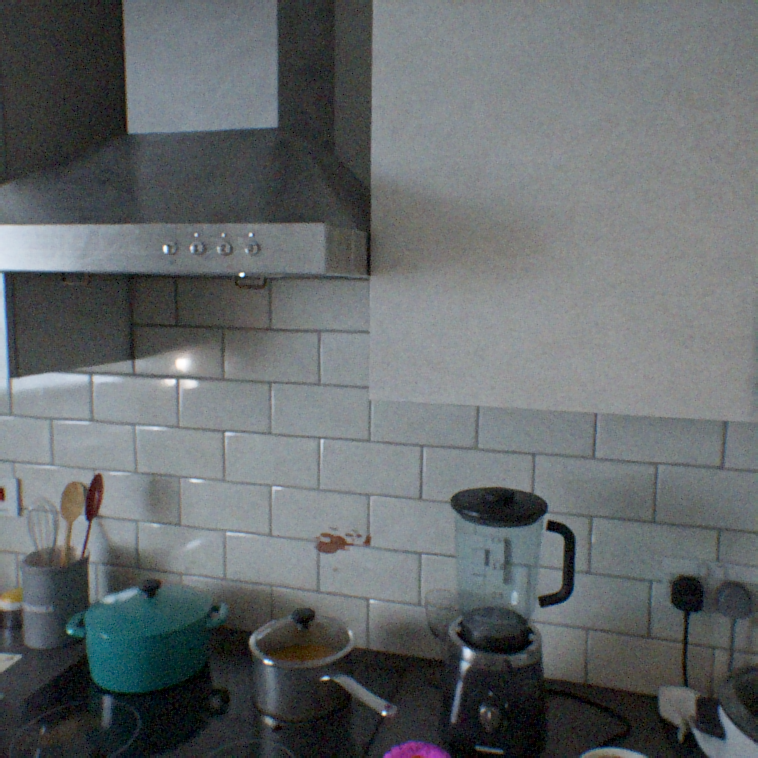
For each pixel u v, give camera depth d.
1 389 1.570
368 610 1.396
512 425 1.283
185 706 1.206
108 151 1.103
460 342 0.966
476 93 0.927
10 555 1.610
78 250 0.920
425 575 1.356
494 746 1.074
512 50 0.910
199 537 1.477
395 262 0.978
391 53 0.950
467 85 0.929
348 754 1.090
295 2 1.132
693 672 1.245
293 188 0.912
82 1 1.298
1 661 1.357
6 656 1.374
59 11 1.245
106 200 0.963
